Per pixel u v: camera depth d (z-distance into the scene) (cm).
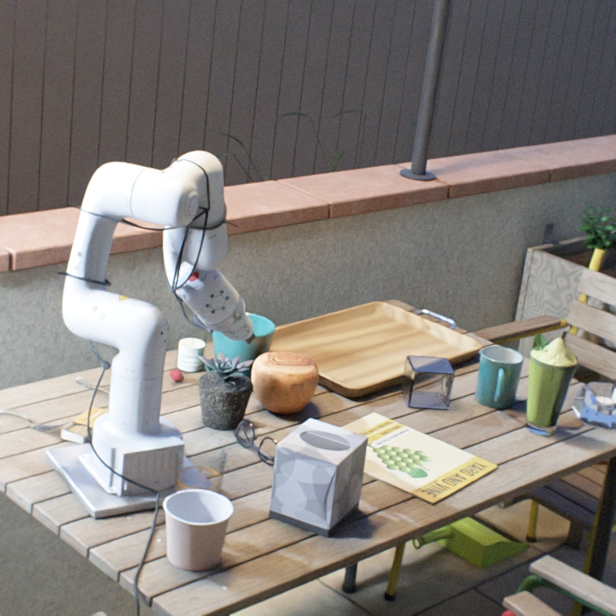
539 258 348.1
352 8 647.9
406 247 318.3
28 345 250.7
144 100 579.9
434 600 324.6
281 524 205.3
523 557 348.7
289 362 241.4
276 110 635.6
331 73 652.6
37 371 254.2
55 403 236.1
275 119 637.1
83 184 572.3
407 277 322.3
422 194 313.9
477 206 332.1
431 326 286.9
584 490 291.6
